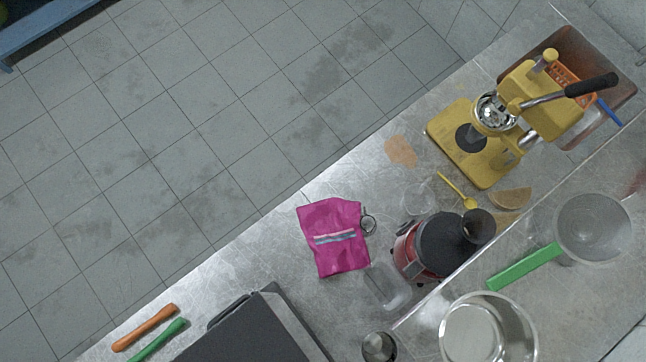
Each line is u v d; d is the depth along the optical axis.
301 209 1.350
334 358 1.251
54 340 2.052
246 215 2.226
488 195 1.387
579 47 1.594
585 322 0.655
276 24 2.529
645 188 0.713
